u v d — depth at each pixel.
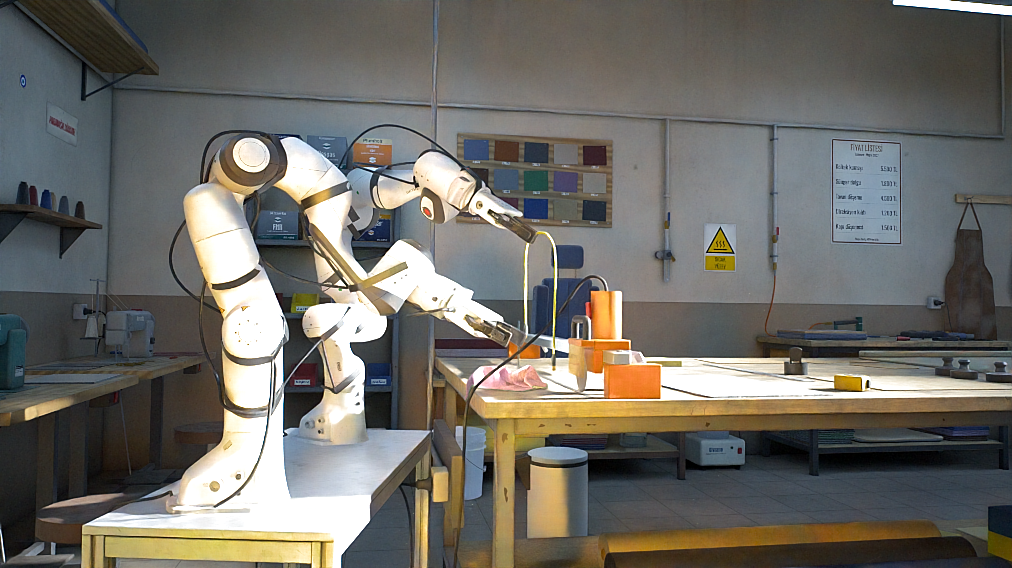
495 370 1.738
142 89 4.790
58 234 4.009
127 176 4.785
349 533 1.375
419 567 2.276
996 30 5.924
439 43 5.156
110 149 4.765
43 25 3.700
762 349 5.500
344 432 2.083
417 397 5.059
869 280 5.667
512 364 2.571
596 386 1.889
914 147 5.767
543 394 1.704
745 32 5.552
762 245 5.525
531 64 5.264
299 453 1.946
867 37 5.725
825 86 5.651
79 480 3.254
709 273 5.446
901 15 5.781
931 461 5.298
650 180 5.390
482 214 1.773
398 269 1.610
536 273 5.226
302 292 4.950
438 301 1.660
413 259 1.626
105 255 4.710
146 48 4.408
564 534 3.122
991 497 4.288
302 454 1.934
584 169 5.295
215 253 1.429
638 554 2.265
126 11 4.813
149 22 4.836
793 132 5.595
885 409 1.727
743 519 3.788
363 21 5.072
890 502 4.154
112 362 3.678
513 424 1.607
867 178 5.687
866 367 2.616
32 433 3.742
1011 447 5.836
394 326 4.716
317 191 1.541
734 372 2.350
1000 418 1.813
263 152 1.437
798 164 5.594
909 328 5.713
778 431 5.424
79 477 3.254
